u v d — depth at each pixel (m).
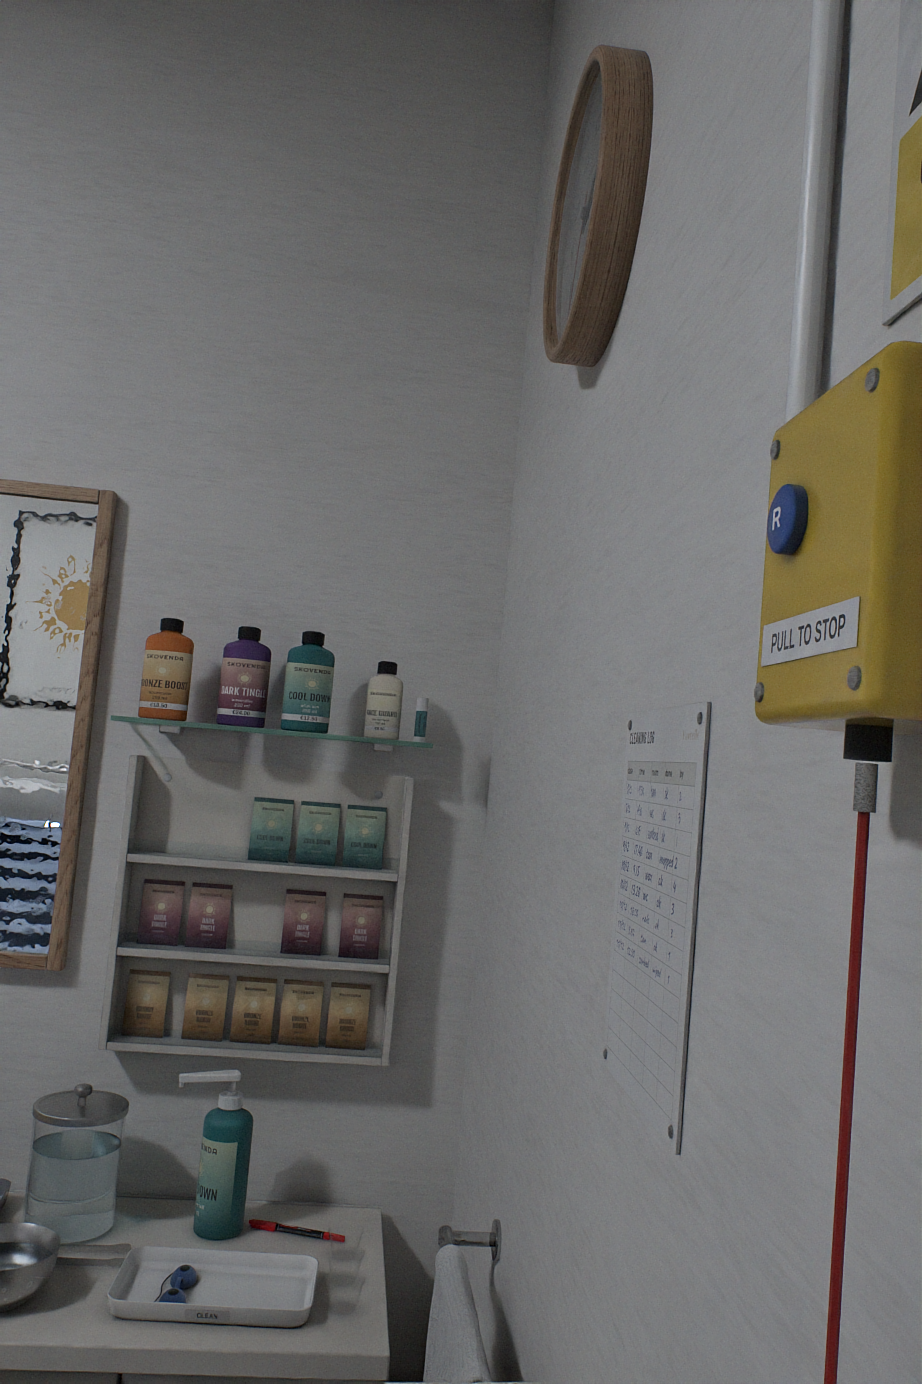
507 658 1.608
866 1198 0.420
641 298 0.949
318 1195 1.624
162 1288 1.323
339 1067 1.639
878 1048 0.421
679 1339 0.612
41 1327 1.219
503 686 1.624
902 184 0.462
